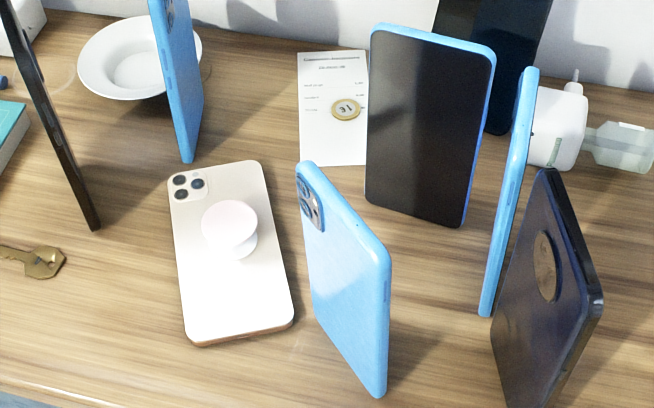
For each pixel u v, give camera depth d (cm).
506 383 45.5
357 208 56.1
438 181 51.3
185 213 55.1
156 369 48.8
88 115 63.0
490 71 42.8
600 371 47.5
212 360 49.1
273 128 61.2
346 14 64.7
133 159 59.8
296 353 49.2
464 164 49.1
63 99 64.2
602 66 62.1
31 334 50.6
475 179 57.3
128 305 51.8
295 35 67.9
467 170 49.4
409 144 49.7
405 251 53.6
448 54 43.0
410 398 47.0
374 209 56.0
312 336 49.9
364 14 64.2
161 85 61.8
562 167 56.5
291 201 56.7
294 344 49.6
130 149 60.4
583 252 32.6
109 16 70.7
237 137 60.8
